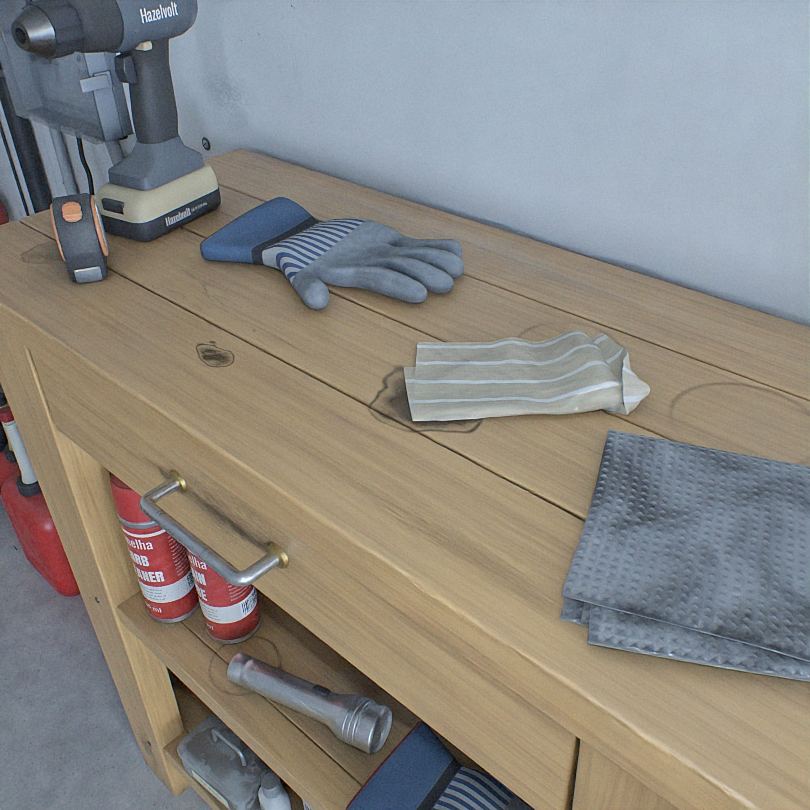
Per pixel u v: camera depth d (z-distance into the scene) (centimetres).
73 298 70.5
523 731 45.9
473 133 79.0
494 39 72.7
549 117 72.4
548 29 68.7
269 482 49.8
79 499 88.9
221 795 109.2
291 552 56.6
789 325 63.2
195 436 54.1
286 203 80.9
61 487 90.3
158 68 76.7
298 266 70.1
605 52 66.1
